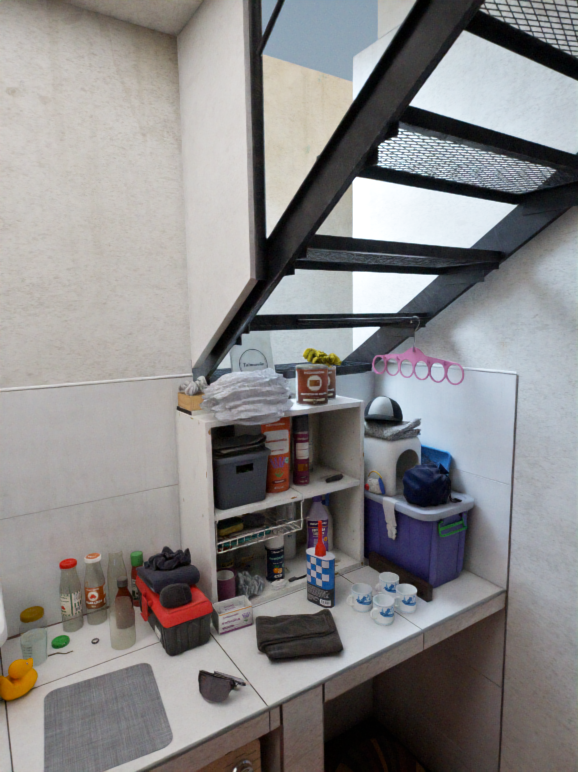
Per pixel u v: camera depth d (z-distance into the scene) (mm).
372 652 1365
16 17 1305
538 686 1596
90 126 1427
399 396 2001
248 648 1390
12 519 1422
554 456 1483
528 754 1649
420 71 824
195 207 1530
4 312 1362
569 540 1468
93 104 1426
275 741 1231
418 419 1803
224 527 1557
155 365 1604
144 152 1515
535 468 1538
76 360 1474
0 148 1317
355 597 1549
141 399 1585
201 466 1487
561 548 1491
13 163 1336
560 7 1357
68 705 1192
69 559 1488
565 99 1367
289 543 1847
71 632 1475
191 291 1616
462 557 1731
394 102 877
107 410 1532
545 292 1462
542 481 1522
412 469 1695
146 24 1465
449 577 1713
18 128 1334
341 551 1916
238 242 1316
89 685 1257
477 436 1706
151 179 1535
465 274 1636
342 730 2235
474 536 1754
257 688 1240
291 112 2829
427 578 1657
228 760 1162
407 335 1876
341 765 1923
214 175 1400
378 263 1562
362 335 2165
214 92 1355
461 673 1859
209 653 1372
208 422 1441
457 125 957
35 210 1376
